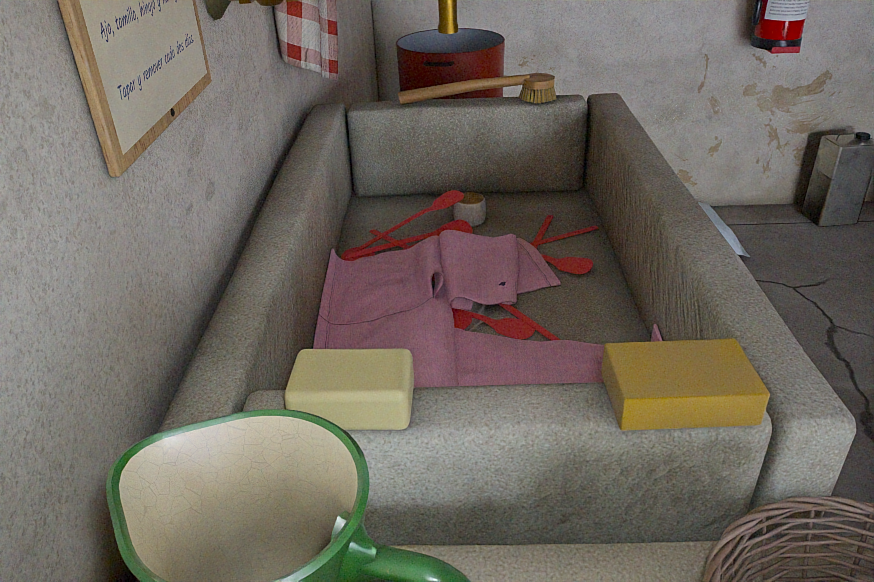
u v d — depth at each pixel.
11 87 0.378
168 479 0.310
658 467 0.514
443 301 0.906
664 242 0.761
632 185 0.891
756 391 0.476
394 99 2.488
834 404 0.508
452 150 1.159
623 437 0.498
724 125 2.525
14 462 0.372
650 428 0.489
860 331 1.988
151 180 0.556
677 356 0.511
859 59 2.393
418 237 1.063
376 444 0.504
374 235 1.095
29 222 0.392
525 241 1.041
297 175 0.905
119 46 0.484
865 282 2.201
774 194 2.666
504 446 0.503
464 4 2.313
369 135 1.146
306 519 0.357
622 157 0.939
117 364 0.491
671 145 2.568
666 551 0.476
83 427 0.444
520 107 1.122
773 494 0.530
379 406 0.485
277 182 0.890
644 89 2.458
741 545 0.410
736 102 2.480
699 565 0.466
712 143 2.562
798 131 2.535
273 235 0.769
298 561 0.395
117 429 0.488
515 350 0.813
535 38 2.369
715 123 2.521
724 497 0.531
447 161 1.170
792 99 2.472
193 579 0.339
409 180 1.188
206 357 0.588
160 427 0.522
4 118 0.371
